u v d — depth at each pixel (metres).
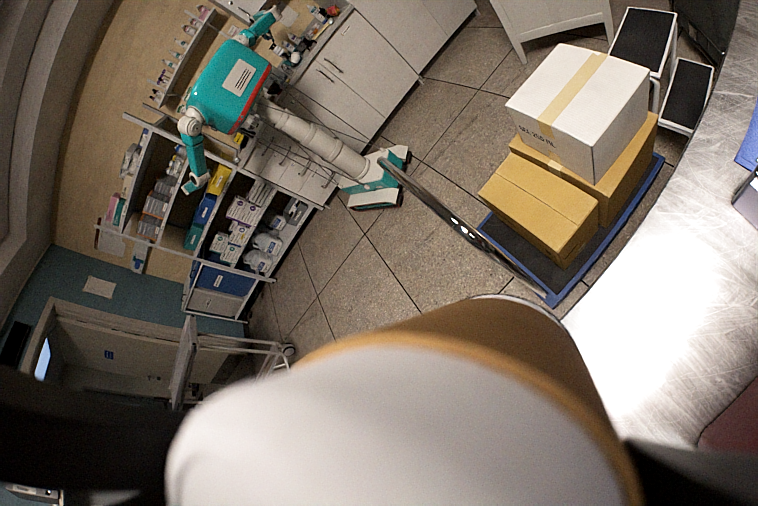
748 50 0.101
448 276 1.351
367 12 1.505
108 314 1.684
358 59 1.669
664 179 0.740
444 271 1.377
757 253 0.106
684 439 0.112
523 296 1.057
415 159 1.804
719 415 0.097
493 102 1.478
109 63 1.204
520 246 0.977
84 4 0.692
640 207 0.799
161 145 1.802
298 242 2.596
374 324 1.588
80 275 1.674
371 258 1.792
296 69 1.580
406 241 1.626
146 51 1.323
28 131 0.816
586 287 0.884
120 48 1.192
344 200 2.251
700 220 0.158
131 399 2.985
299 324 2.146
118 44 1.166
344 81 1.730
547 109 0.582
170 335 2.100
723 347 0.115
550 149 0.682
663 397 0.143
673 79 0.588
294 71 1.600
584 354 0.210
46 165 1.147
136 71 1.365
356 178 1.743
